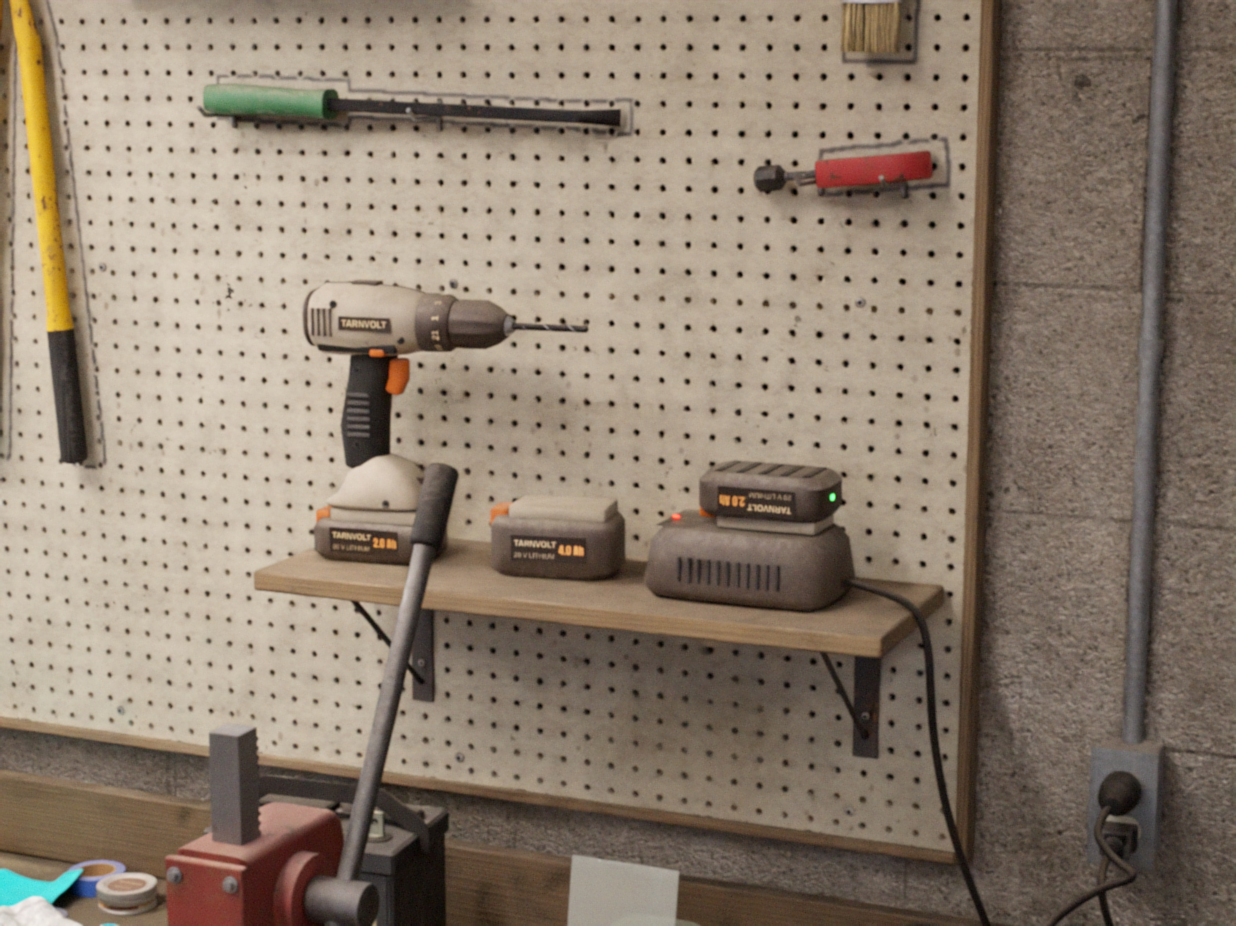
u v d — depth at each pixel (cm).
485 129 212.3
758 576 191.8
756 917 212.9
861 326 200.8
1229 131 187.9
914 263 197.9
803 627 187.0
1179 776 198.9
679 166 205.0
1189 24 187.7
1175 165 190.1
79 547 239.3
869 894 212.7
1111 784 192.8
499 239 213.5
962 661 202.0
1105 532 197.8
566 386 213.3
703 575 193.9
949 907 209.7
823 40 197.7
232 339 227.2
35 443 239.2
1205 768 197.9
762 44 199.9
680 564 194.6
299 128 220.1
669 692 214.6
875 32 192.6
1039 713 203.1
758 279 203.9
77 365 233.7
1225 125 187.9
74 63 229.1
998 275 197.7
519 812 226.4
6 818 247.2
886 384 200.8
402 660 166.0
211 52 222.5
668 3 202.8
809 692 208.8
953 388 198.4
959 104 193.9
